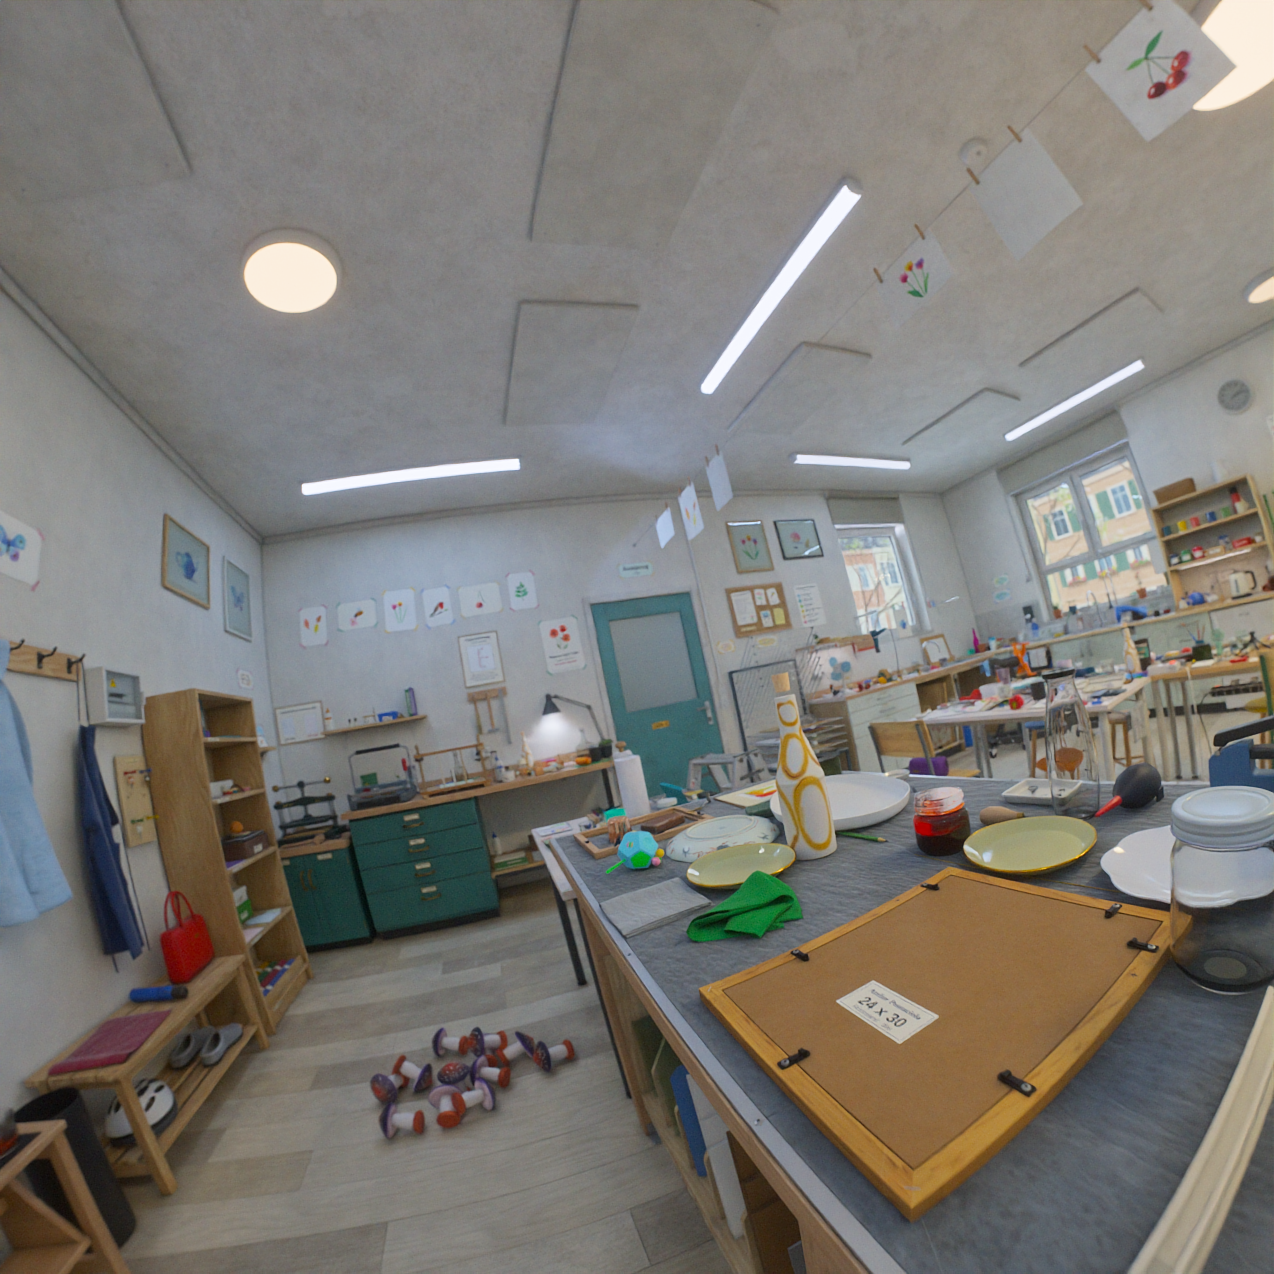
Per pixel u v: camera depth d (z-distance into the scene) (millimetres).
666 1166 905
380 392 2210
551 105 1037
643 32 835
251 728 2243
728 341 2434
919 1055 248
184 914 1526
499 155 1173
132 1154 700
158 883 1474
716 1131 641
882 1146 187
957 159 1294
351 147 986
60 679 1152
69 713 1177
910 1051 255
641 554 4278
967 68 928
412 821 2772
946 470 4947
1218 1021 170
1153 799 482
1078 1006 230
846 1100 230
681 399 2967
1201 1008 185
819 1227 163
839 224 1667
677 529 4428
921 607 5379
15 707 880
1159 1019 196
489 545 3871
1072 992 245
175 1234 585
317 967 2256
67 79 476
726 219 1614
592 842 1075
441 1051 1460
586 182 1328
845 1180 182
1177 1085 150
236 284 1285
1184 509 3086
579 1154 976
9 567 944
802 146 1280
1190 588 3162
